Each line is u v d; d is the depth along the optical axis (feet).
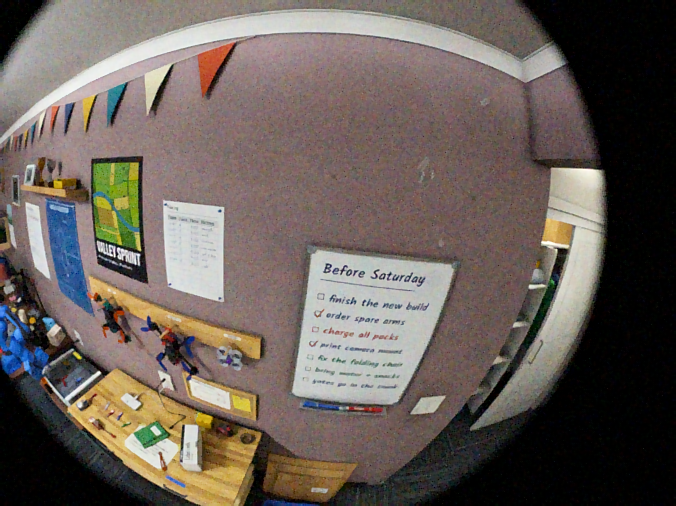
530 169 1.357
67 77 2.056
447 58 1.404
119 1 1.005
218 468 1.743
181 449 1.712
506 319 1.605
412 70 1.512
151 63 1.984
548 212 2.285
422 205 1.688
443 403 1.903
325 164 1.806
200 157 2.024
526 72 1.084
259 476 3.005
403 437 2.114
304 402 2.128
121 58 1.969
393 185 1.717
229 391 2.458
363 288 1.870
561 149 0.887
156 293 2.434
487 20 0.854
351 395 2.090
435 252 1.717
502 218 1.517
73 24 1.014
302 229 1.932
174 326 2.331
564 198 2.107
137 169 2.206
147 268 2.398
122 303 2.566
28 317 3.374
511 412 2.830
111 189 2.341
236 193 2.004
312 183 1.853
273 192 1.933
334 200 1.837
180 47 1.865
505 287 1.580
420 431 2.042
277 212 1.953
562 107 0.759
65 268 2.988
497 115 1.379
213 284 2.211
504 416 2.904
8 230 4.202
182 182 2.106
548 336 2.455
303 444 2.481
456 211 1.625
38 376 1.737
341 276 1.894
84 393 2.324
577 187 1.934
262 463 2.881
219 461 1.868
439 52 1.411
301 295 2.033
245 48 1.767
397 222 1.755
